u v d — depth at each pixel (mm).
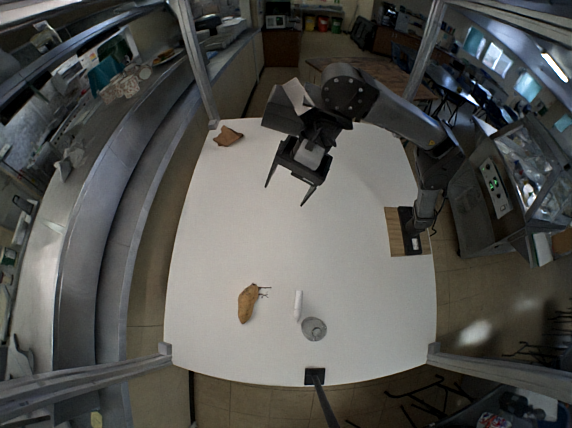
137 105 561
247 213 670
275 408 892
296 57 2580
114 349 347
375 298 533
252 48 1923
